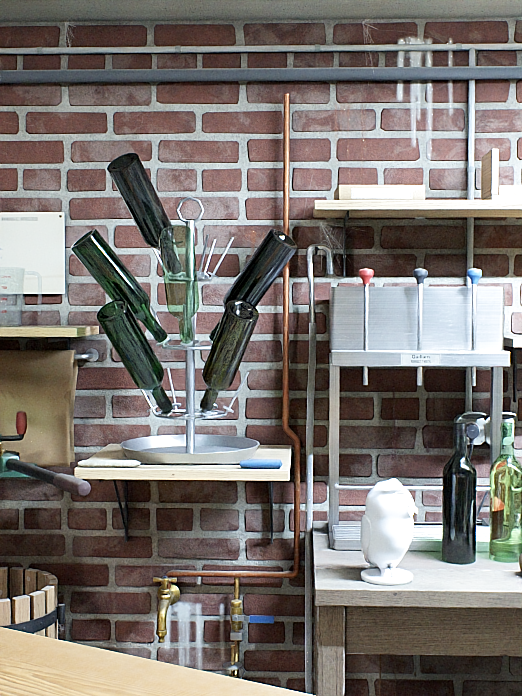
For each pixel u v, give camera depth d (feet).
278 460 7.136
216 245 8.424
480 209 7.521
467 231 8.276
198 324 8.455
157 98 8.396
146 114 8.402
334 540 7.372
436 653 6.455
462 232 8.330
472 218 8.255
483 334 7.668
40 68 8.428
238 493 8.503
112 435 8.518
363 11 8.101
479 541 7.319
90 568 8.565
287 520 8.495
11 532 8.597
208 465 7.307
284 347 8.303
